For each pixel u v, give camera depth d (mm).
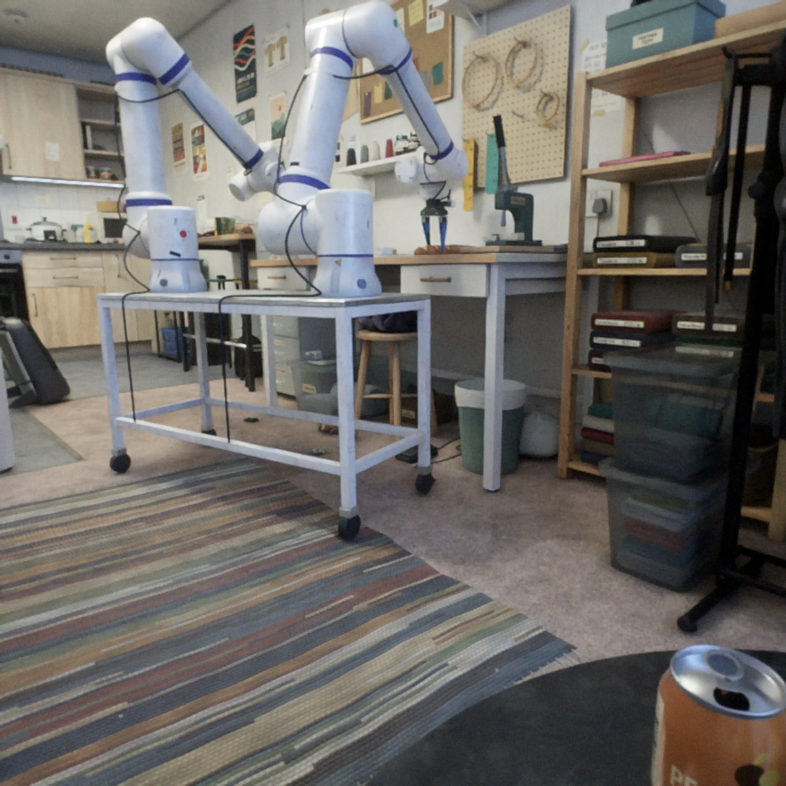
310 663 1114
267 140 3855
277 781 860
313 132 1751
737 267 1593
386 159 2782
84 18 4209
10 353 3174
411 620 1245
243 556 1530
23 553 1556
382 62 1808
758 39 1496
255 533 1662
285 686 1054
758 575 1411
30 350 3173
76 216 5190
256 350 3708
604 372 1918
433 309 2936
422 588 1369
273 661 1120
